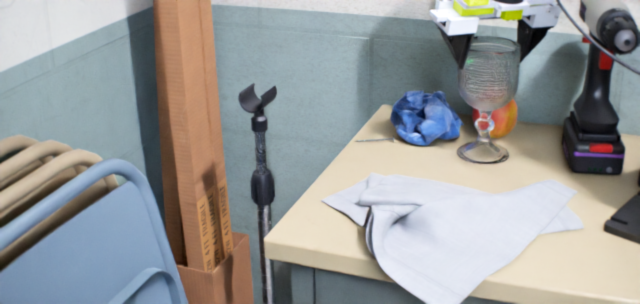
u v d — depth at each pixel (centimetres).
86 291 94.8
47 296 88.5
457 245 85.3
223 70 139.0
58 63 112.5
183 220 132.3
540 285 79.0
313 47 130.9
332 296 92.5
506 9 96.5
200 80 126.3
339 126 135.0
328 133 136.3
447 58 123.3
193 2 120.7
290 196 144.2
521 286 79.5
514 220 88.1
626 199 96.5
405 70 126.7
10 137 102.3
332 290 92.2
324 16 128.1
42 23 107.7
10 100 103.5
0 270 82.7
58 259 90.7
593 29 96.3
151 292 102.5
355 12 125.9
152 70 137.7
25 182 90.5
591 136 102.4
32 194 100.7
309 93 134.6
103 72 123.7
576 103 107.3
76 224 93.9
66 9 112.4
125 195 102.0
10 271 83.2
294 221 92.8
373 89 130.0
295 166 141.3
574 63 116.2
